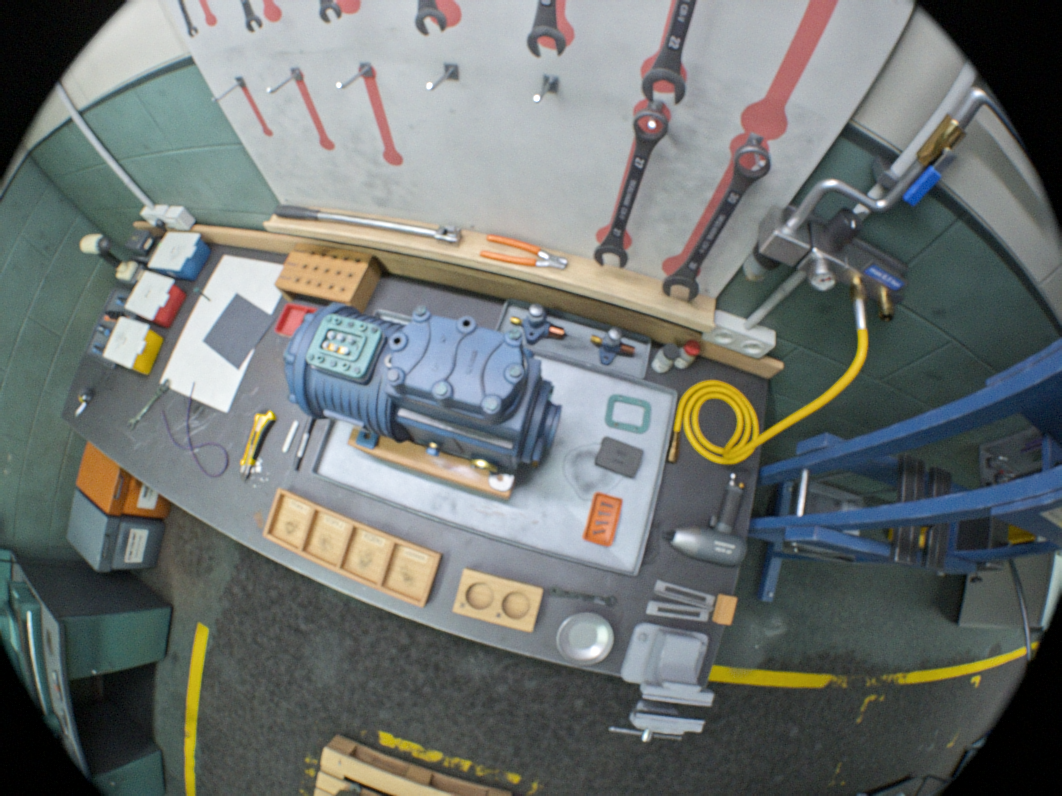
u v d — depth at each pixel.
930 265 0.422
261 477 0.831
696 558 0.795
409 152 0.580
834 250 0.446
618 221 0.561
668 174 0.494
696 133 0.416
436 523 0.813
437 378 0.473
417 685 1.451
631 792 1.305
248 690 1.396
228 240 0.981
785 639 1.489
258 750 1.305
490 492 0.749
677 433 0.850
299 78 0.443
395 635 1.509
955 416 0.365
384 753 1.352
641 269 0.715
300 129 0.554
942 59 0.148
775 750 1.326
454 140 0.539
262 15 0.323
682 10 0.247
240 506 0.811
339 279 0.875
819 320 0.674
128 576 1.446
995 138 0.171
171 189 0.796
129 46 0.304
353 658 1.474
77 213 0.939
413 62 0.411
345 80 0.448
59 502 1.143
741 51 0.290
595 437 0.861
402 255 0.904
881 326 0.603
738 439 0.865
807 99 0.305
